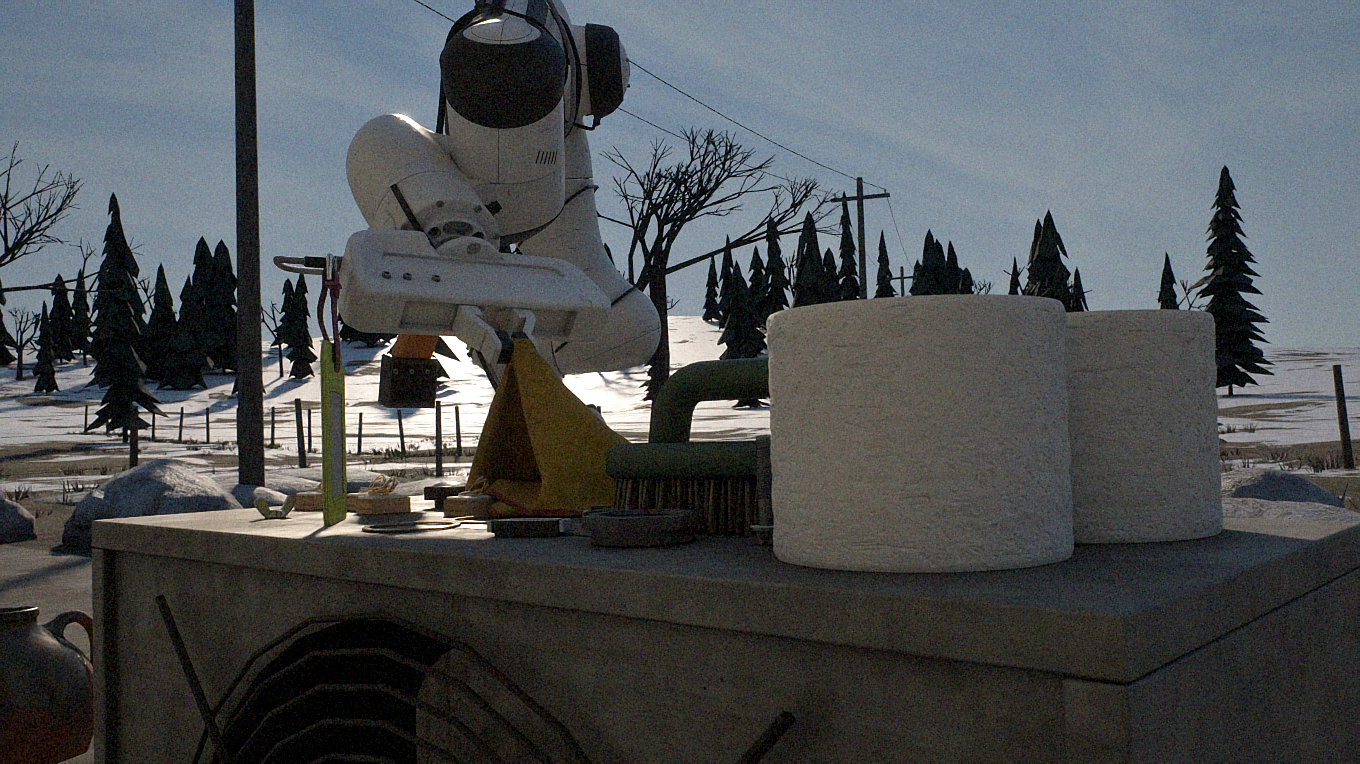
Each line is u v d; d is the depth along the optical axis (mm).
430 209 836
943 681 354
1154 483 475
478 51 860
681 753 430
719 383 586
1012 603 330
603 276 1390
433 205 835
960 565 398
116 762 796
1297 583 439
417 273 776
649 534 512
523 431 792
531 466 807
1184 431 481
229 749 858
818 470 419
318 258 772
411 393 916
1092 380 477
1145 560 417
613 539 515
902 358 402
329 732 920
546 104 886
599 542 521
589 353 1393
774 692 400
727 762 414
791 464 433
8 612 2463
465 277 797
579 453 717
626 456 598
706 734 421
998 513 401
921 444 400
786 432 436
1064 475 428
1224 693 367
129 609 783
